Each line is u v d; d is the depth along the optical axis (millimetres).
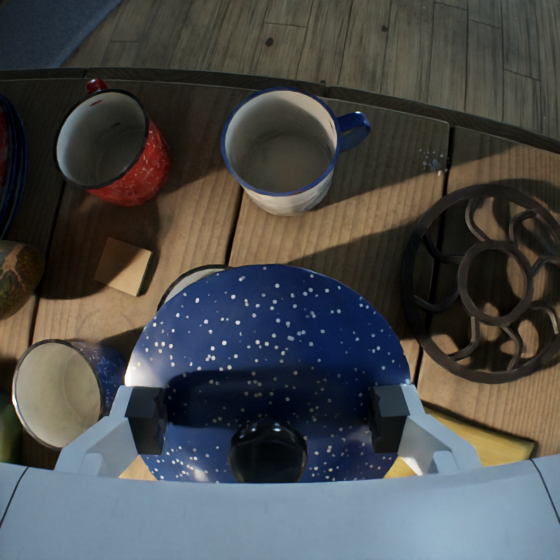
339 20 1231
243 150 408
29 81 456
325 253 417
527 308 382
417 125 423
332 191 422
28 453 417
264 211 424
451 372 381
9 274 368
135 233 430
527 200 390
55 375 405
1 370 427
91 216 434
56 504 96
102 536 90
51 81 454
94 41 1278
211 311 159
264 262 420
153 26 1268
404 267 392
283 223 422
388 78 1205
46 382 390
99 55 1271
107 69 486
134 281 420
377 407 147
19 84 457
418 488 106
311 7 1243
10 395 411
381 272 413
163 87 442
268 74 1227
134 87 445
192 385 155
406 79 1202
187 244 426
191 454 159
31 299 431
